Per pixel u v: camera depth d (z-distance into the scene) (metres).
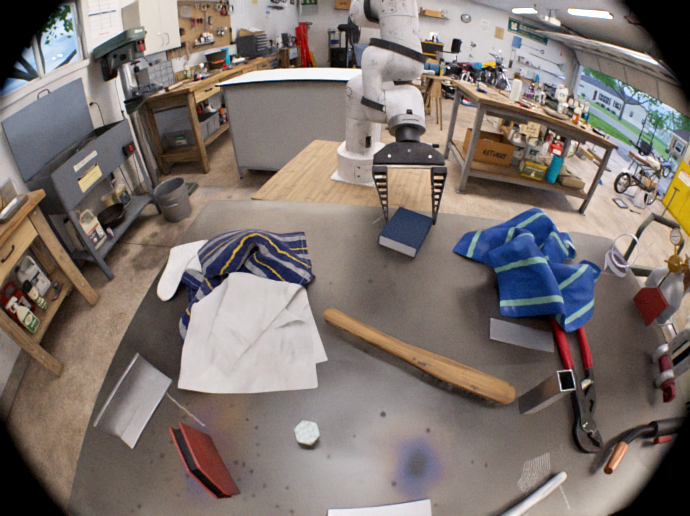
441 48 5.804
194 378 0.297
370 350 0.352
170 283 0.417
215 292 0.373
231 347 0.327
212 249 0.416
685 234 2.173
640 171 2.254
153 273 1.556
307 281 0.424
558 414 0.262
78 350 1.093
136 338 0.343
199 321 0.338
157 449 0.234
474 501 0.203
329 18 5.914
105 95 1.470
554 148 3.231
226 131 3.371
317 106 1.766
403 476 0.236
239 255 0.392
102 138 1.223
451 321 0.382
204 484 0.180
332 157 0.851
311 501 0.216
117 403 0.230
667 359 0.231
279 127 1.943
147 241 1.778
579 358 0.316
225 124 2.870
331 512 0.205
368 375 0.327
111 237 1.507
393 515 0.200
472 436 0.263
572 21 2.988
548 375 0.306
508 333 0.359
